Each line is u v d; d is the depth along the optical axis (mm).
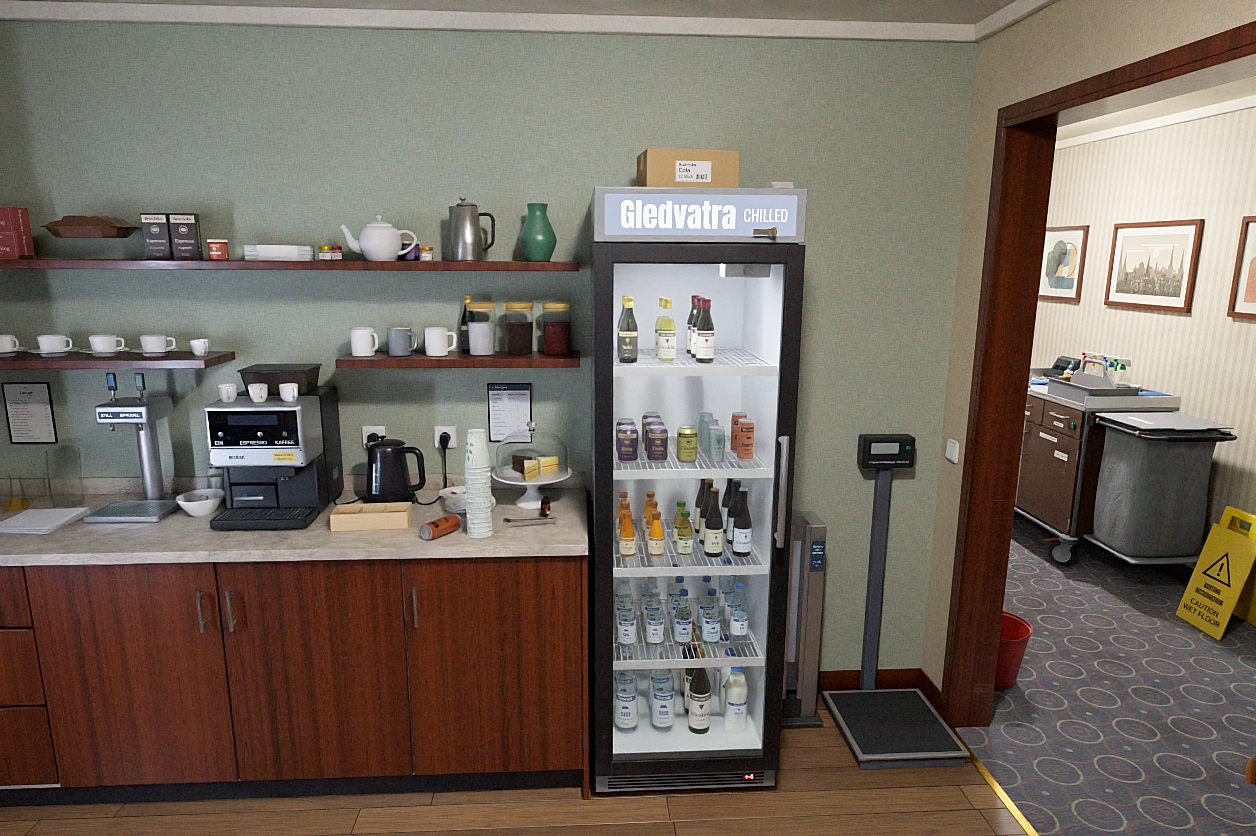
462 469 2979
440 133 2725
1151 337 4646
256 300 2803
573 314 2884
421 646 2477
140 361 2587
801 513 3038
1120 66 2050
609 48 2703
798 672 3023
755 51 2734
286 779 2617
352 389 2890
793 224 2238
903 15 2642
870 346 2979
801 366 2978
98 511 2631
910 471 3094
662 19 2662
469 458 2421
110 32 2596
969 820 2538
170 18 2568
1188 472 3996
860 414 3032
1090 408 4297
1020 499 4932
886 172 2848
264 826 2494
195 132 2675
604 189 2186
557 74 2709
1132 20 2005
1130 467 4048
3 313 2758
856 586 3183
